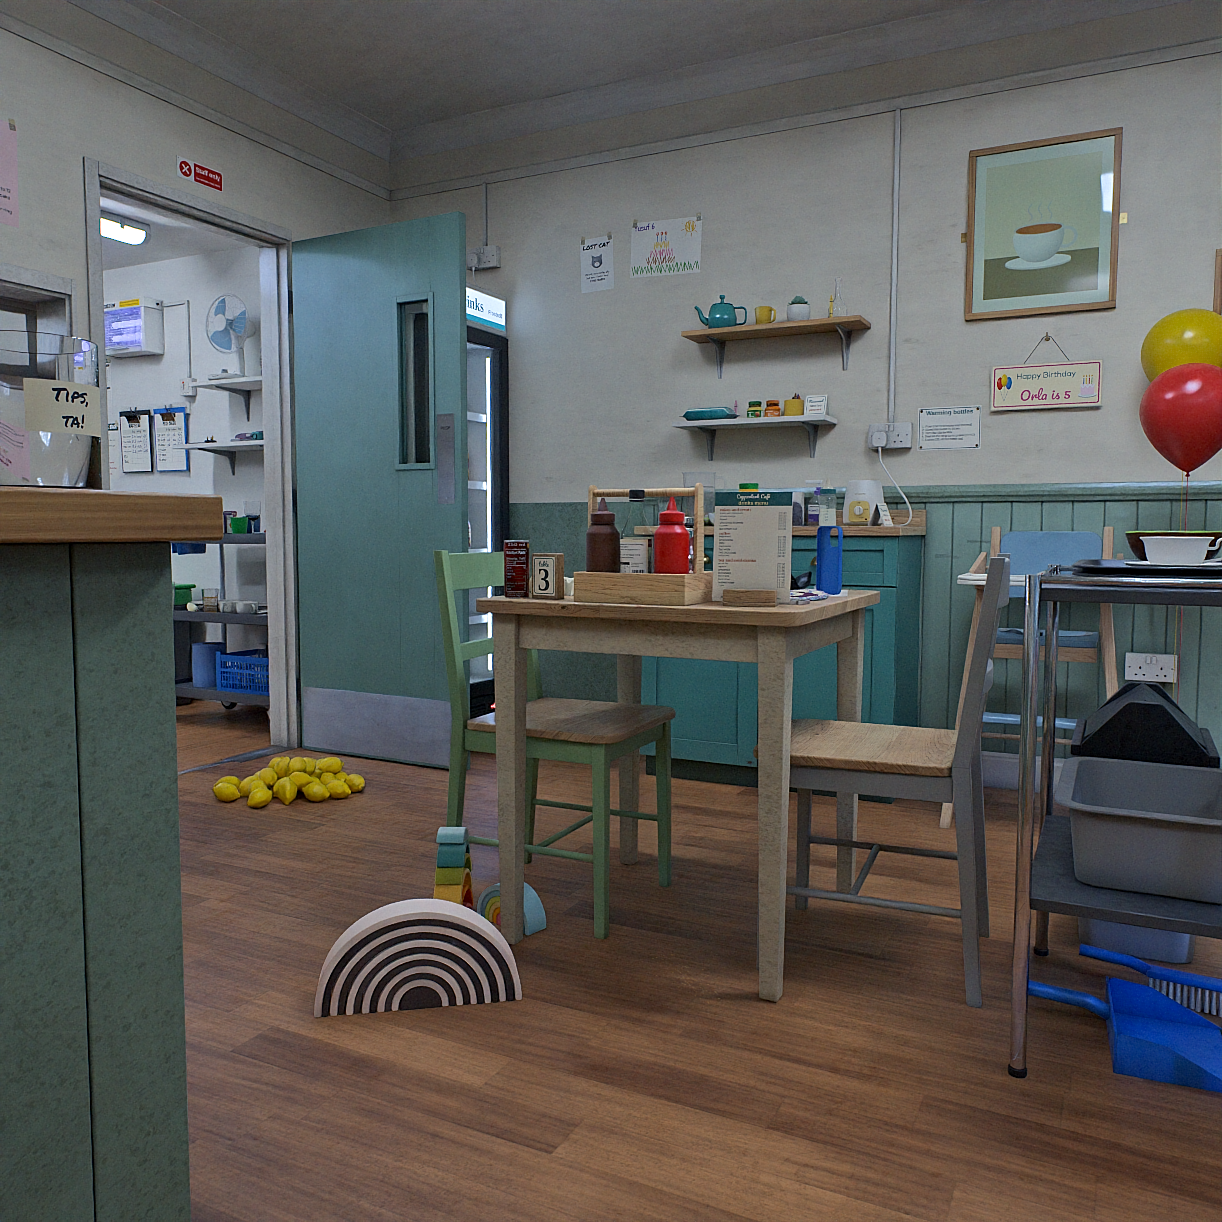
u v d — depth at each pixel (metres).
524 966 2.075
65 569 0.799
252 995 1.944
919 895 2.481
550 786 3.523
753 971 2.053
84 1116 0.831
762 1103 1.581
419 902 1.927
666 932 2.251
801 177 3.693
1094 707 3.371
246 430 5.001
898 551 3.213
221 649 4.737
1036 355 3.380
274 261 3.999
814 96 3.653
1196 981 1.882
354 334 3.823
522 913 2.195
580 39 3.562
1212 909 1.587
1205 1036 1.786
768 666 1.867
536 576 2.122
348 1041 1.770
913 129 3.508
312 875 2.616
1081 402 3.311
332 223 4.206
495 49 3.637
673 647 1.968
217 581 5.159
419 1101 1.585
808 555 3.332
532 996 1.942
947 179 3.469
